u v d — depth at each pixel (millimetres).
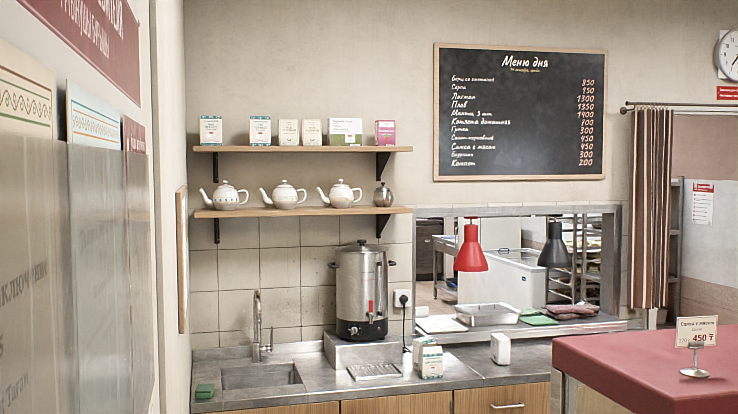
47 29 308
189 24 3072
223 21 3108
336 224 3305
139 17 831
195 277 3157
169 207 1447
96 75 449
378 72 3303
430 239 10084
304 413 2715
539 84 3496
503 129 3464
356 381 2859
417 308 3646
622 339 1413
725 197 4630
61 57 337
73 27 369
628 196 3631
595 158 3606
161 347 1025
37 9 288
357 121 3123
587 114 3576
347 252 3042
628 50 3632
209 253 3165
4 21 241
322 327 3324
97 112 416
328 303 3323
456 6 3378
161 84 1255
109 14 516
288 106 3208
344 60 3258
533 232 7347
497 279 6533
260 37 3153
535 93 3494
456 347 3378
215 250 3171
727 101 3809
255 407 2663
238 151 2909
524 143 3498
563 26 3529
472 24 3405
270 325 3260
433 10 3350
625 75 3638
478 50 3401
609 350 1332
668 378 1158
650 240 3564
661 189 3564
